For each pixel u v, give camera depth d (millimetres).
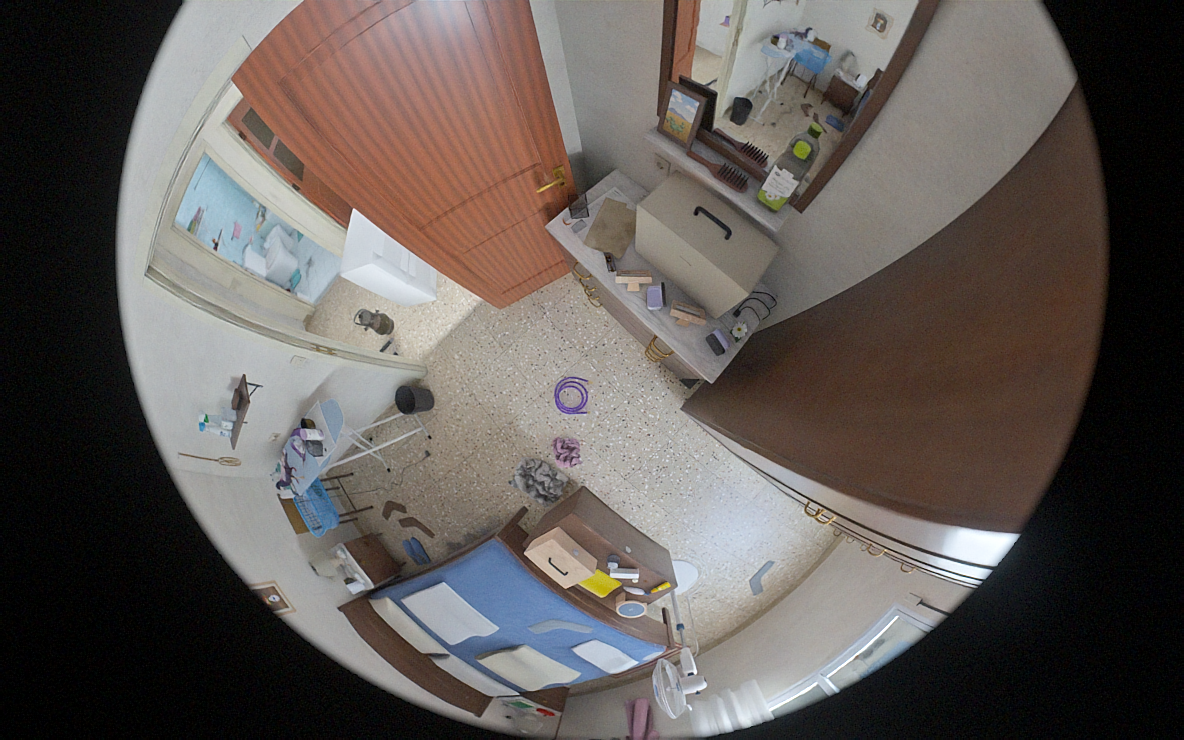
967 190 256
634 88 895
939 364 207
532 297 1997
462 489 1380
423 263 1951
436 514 1254
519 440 1566
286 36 206
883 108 349
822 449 339
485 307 1977
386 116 578
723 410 951
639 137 1090
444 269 1257
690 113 733
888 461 186
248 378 460
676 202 871
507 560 816
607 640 509
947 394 160
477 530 1228
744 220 832
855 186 523
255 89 218
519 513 1236
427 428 1575
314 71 335
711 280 851
